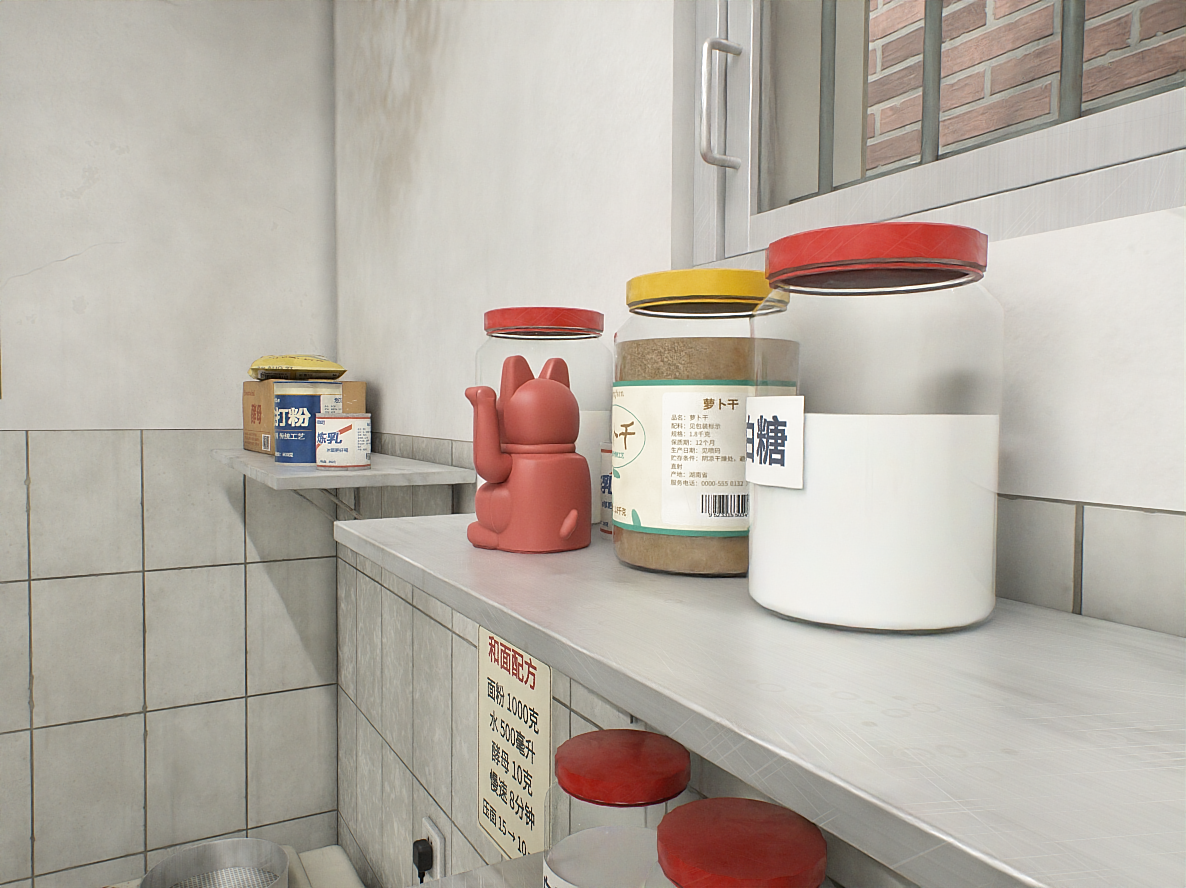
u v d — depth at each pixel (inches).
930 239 16.63
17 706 69.20
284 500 78.26
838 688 13.56
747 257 30.10
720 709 12.57
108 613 71.95
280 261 77.35
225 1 74.51
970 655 15.45
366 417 48.97
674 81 32.21
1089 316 18.72
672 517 22.23
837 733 11.68
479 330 49.18
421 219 57.85
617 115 35.65
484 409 25.49
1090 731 11.86
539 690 42.13
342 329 77.61
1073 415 19.05
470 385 50.52
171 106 72.82
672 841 23.13
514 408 26.01
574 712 39.72
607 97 36.34
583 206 38.29
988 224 21.92
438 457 55.60
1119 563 18.24
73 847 71.44
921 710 12.60
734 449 21.93
